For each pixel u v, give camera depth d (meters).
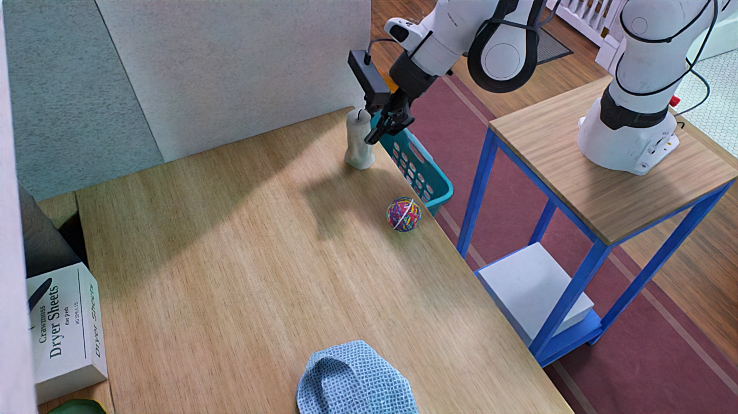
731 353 1.723
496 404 0.718
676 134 1.134
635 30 0.808
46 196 0.935
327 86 1.051
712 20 0.815
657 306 1.822
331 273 0.848
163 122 0.935
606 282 1.884
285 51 0.945
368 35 1.006
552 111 1.175
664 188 1.032
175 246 0.876
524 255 1.652
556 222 2.056
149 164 0.988
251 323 0.788
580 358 1.697
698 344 1.734
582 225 0.999
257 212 0.926
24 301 0.140
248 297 0.817
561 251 1.967
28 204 0.753
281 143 1.039
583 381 1.647
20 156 0.857
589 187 1.030
